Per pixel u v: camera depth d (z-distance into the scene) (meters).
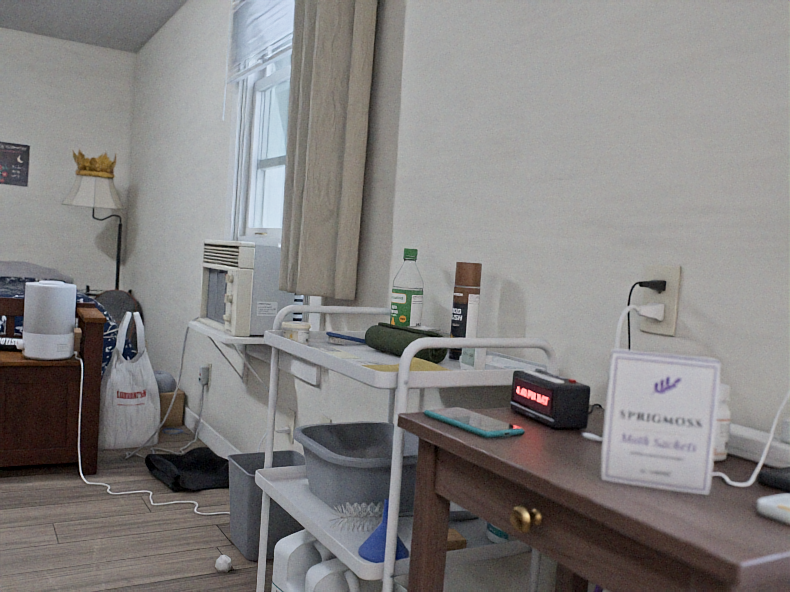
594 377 1.361
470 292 1.577
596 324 1.361
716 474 0.910
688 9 1.210
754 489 0.864
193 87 3.927
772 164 1.073
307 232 2.106
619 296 1.316
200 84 3.808
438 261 1.825
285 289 2.297
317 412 2.414
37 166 5.111
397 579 1.941
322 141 2.096
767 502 0.785
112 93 5.312
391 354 1.630
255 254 2.584
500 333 1.604
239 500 2.263
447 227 1.796
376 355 1.597
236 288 2.562
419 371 1.247
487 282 1.651
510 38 1.611
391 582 1.230
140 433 3.339
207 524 2.482
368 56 2.078
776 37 1.075
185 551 2.254
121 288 5.453
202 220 3.684
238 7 3.144
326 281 2.128
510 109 1.602
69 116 5.185
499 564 1.579
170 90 4.386
